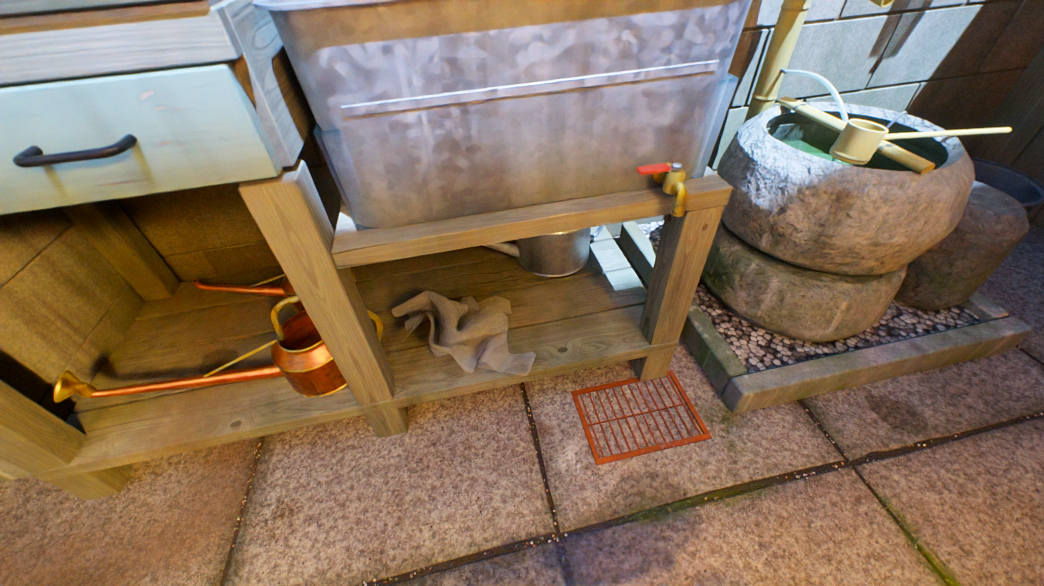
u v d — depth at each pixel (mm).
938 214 721
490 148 544
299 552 749
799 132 1011
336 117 480
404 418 889
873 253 767
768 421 886
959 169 724
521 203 614
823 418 885
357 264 588
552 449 866
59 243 891
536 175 586
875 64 1174
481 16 438
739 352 951
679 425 890
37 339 813
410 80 467
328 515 793
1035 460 799
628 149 588
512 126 529
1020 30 1200
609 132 563
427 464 857
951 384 928
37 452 713
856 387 935
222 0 398
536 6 442
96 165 434
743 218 899
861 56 1149
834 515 747
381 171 535
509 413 934
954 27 1152
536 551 731
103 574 739
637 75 515
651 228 1329
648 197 626
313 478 848
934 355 905
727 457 834
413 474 843
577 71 498
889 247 751
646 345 883
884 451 829
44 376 814
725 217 965
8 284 781
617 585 687
